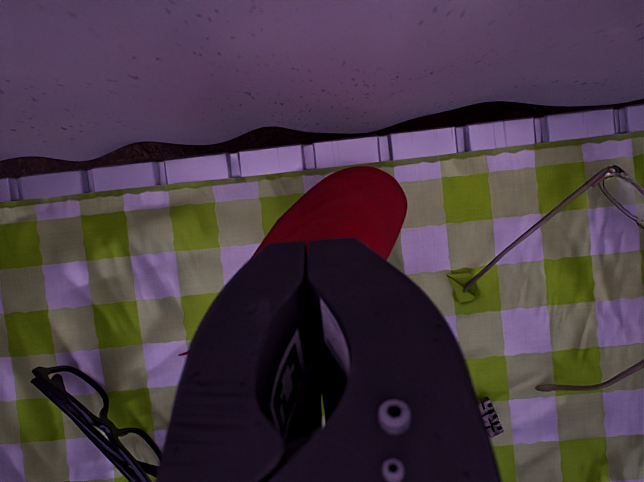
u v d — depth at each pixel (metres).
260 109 0.351
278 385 0.140
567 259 0.425
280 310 0.136
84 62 0.185
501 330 0.431
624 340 0.426
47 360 0.451
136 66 0.205
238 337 0.126
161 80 0.231
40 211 0.443
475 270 0.429
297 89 0.279
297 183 0.431
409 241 0.430
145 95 0.243
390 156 0.431
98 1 0.148
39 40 0.158
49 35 0.157
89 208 0.441
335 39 0.193
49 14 0.145
